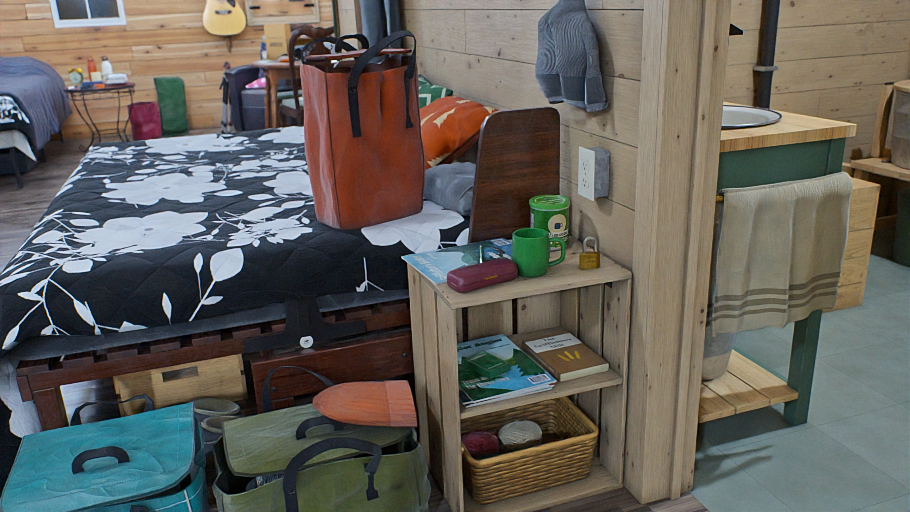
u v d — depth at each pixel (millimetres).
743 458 1883
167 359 1749
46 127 5590
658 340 1595
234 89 6681
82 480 1388
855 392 2164
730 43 3069
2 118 4910
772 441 1949
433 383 1711
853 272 2680
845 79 3323
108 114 7128
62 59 6863
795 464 1851
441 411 1692
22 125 4941
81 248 1827
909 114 2889
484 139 1769
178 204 2220
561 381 1689
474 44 2354
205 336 1763
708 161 1497
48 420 1698
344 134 1791
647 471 1702
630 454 1744
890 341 2461
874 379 2231
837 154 1770
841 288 2684
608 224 1711
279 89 5862
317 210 1936
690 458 1735
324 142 1805
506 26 2098
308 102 1838
